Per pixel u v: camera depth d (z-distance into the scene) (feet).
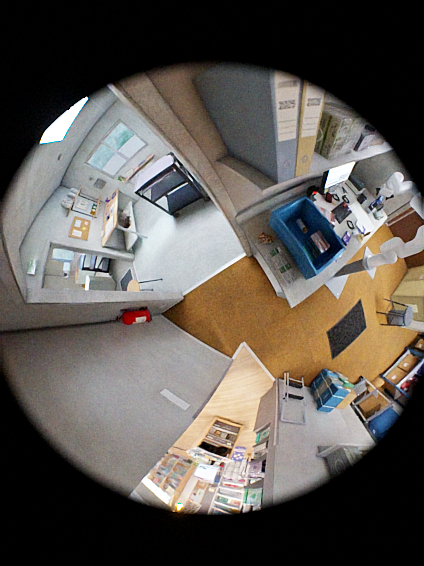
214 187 1.564
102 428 0.604
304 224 2.228
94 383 1.442
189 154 0.865
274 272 2.526
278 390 3.827
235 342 5.737
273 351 5.086
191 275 6.612
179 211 7.122
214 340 6.090
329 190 1.676
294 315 4.865
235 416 5.337
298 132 0.246
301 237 2.277
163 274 7.253
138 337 4.360
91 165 2.915
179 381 3.249
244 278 5.718
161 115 0.275
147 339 4.559
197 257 6.533
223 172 1.350
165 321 6.701
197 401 2.662
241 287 5.752
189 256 6.695
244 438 4.755
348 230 1.694
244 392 5.360
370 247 2.816
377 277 2.638
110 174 4.835
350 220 1.613
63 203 2.435
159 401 2.159
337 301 3.999
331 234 1.562
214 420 5.203
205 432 4.158
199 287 6.439
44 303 0.935
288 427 1.685
